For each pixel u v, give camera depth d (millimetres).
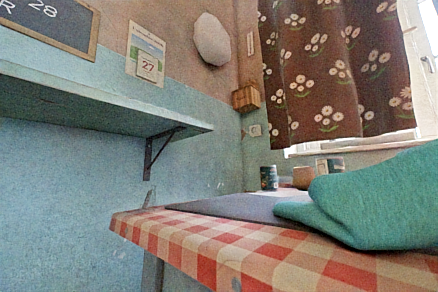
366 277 105
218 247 149
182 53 828
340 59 725
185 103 790
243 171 1052
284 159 890
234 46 1229
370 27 689
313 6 845
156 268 269
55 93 288
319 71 771
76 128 477
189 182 736
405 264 121
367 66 705
